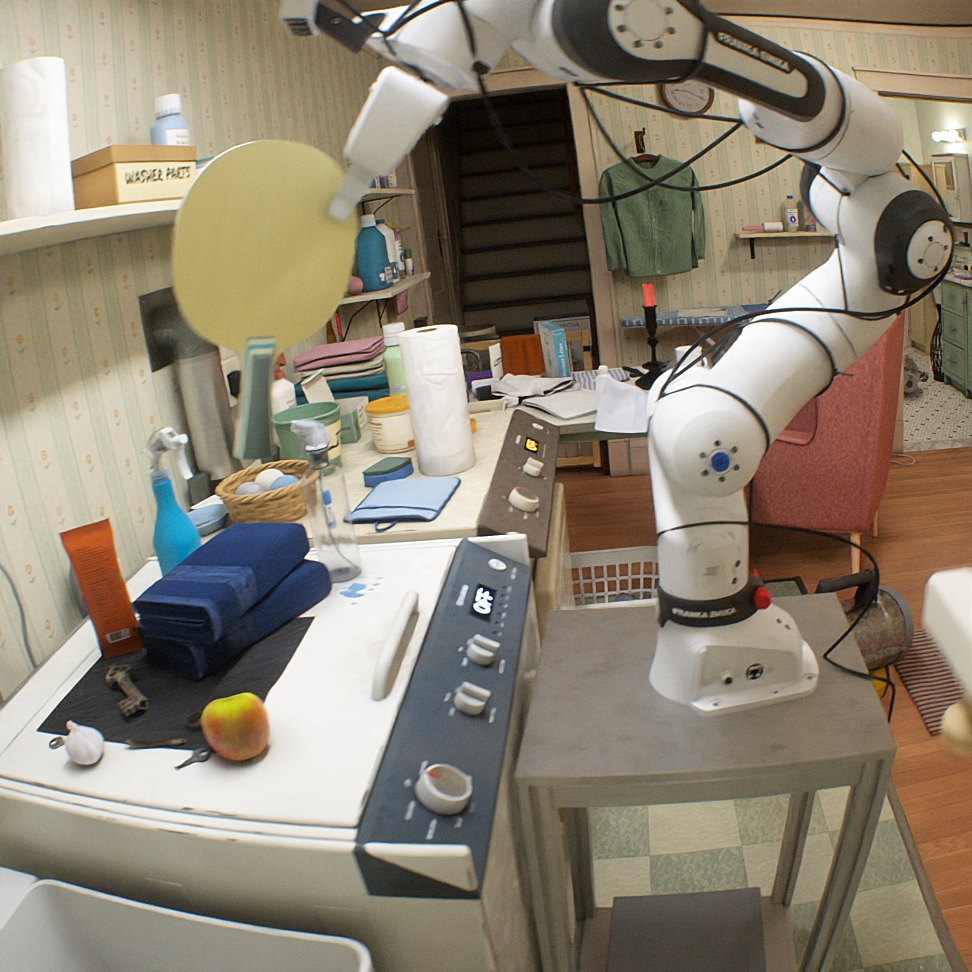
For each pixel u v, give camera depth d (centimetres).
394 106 48.9
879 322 77.5
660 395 87.4
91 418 136.4
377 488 152.1
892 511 331.9
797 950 133.7
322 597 111.8
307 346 256.4
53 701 90.3
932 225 64.5
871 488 259.0
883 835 158.9
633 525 361.6
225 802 70.9
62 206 100.1
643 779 83.4
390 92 48.6
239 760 77.5
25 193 95.3
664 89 349.3
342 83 304.2
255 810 69.6
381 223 305.0
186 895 70.9
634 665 104.0
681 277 386.4
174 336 159.8
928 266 66.9
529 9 54.0
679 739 87.6
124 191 112.2
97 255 137.8
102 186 109.9
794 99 55.1
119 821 68.3
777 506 281.8
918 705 201.3
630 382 246.0
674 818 184.3
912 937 126.7
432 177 501.9
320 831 66.6
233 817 69.3
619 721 92.9
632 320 369.6
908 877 143.1
